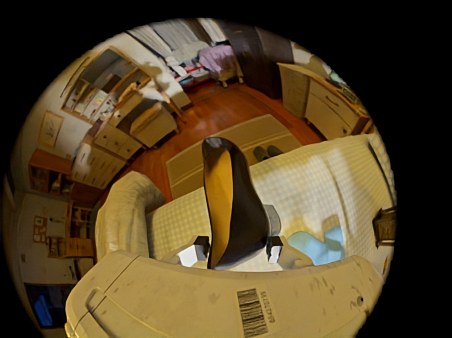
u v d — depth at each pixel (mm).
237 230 89
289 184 200
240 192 106
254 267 211
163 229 325
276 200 211
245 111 815
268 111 705
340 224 122
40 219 853
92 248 1908
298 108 452
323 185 156
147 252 298
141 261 64
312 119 393
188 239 287
